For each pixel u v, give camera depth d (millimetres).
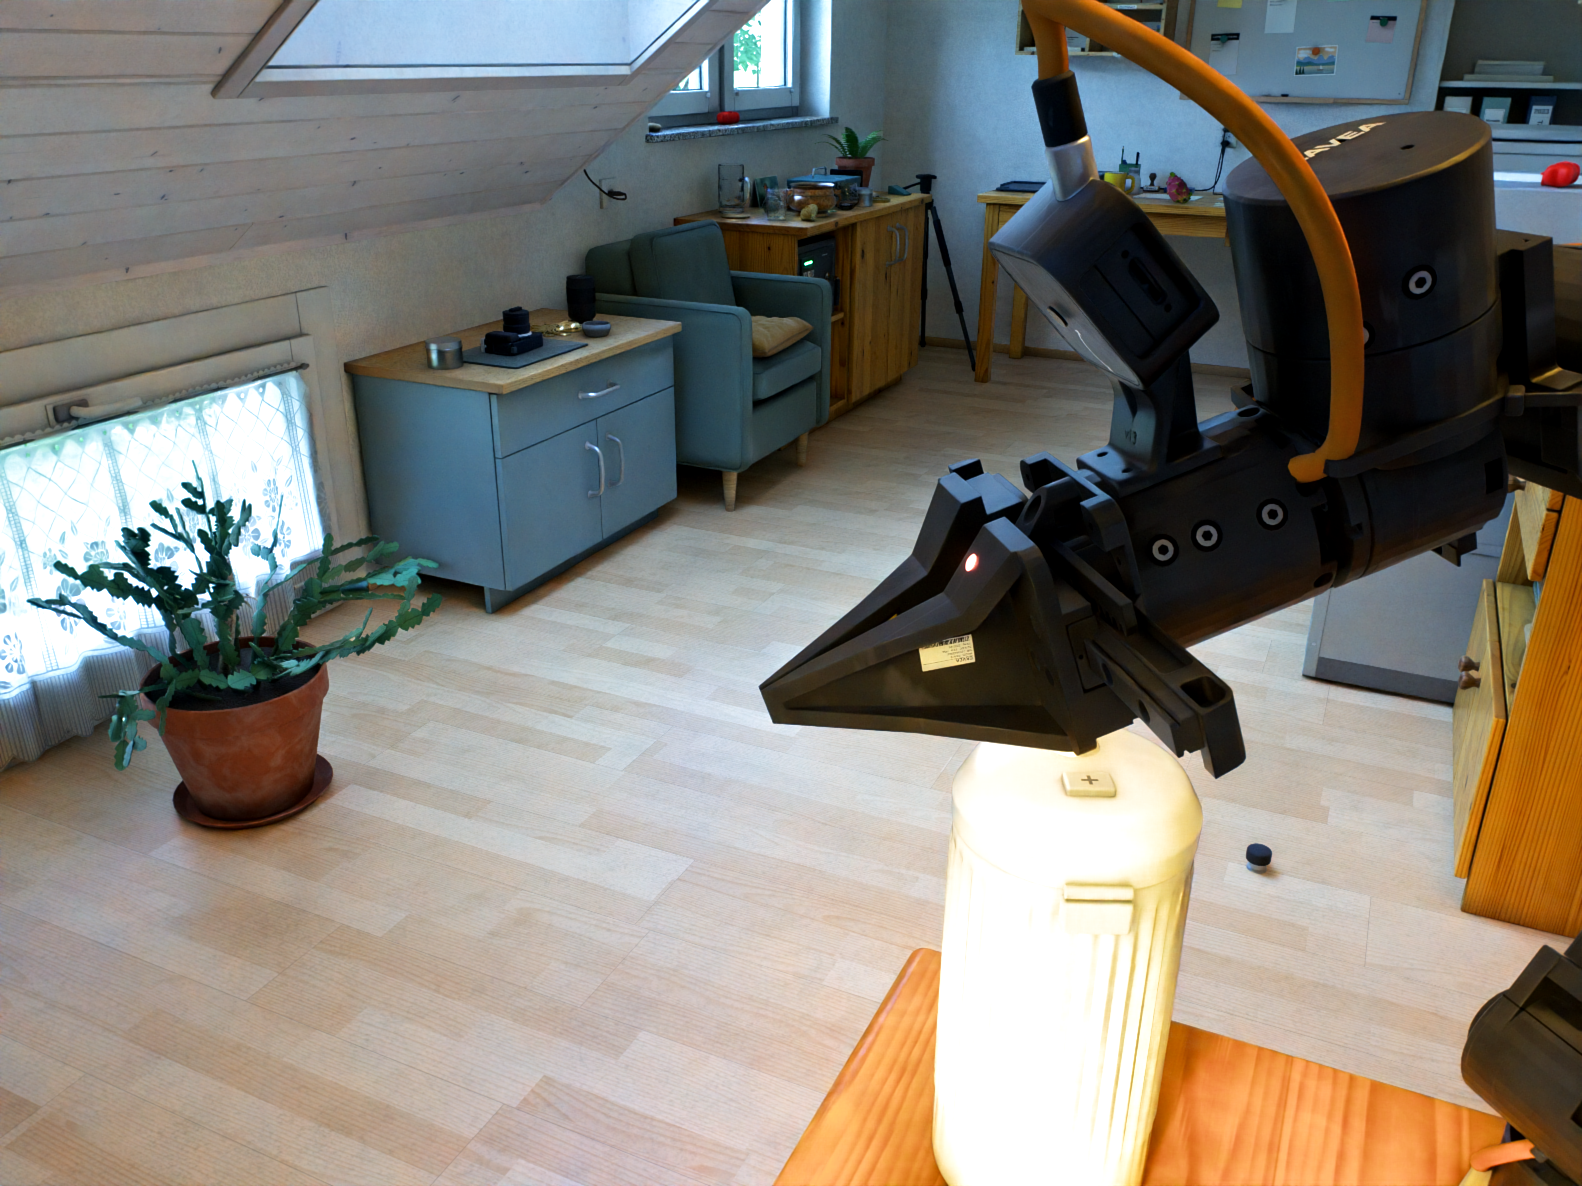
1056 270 302
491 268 3422
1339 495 335
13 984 1852
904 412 4841
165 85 1937
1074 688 326
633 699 2682
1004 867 519
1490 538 2534
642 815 2276
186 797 2305
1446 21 4434
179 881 2083
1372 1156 629
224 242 2587
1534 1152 524
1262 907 2046
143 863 2128
